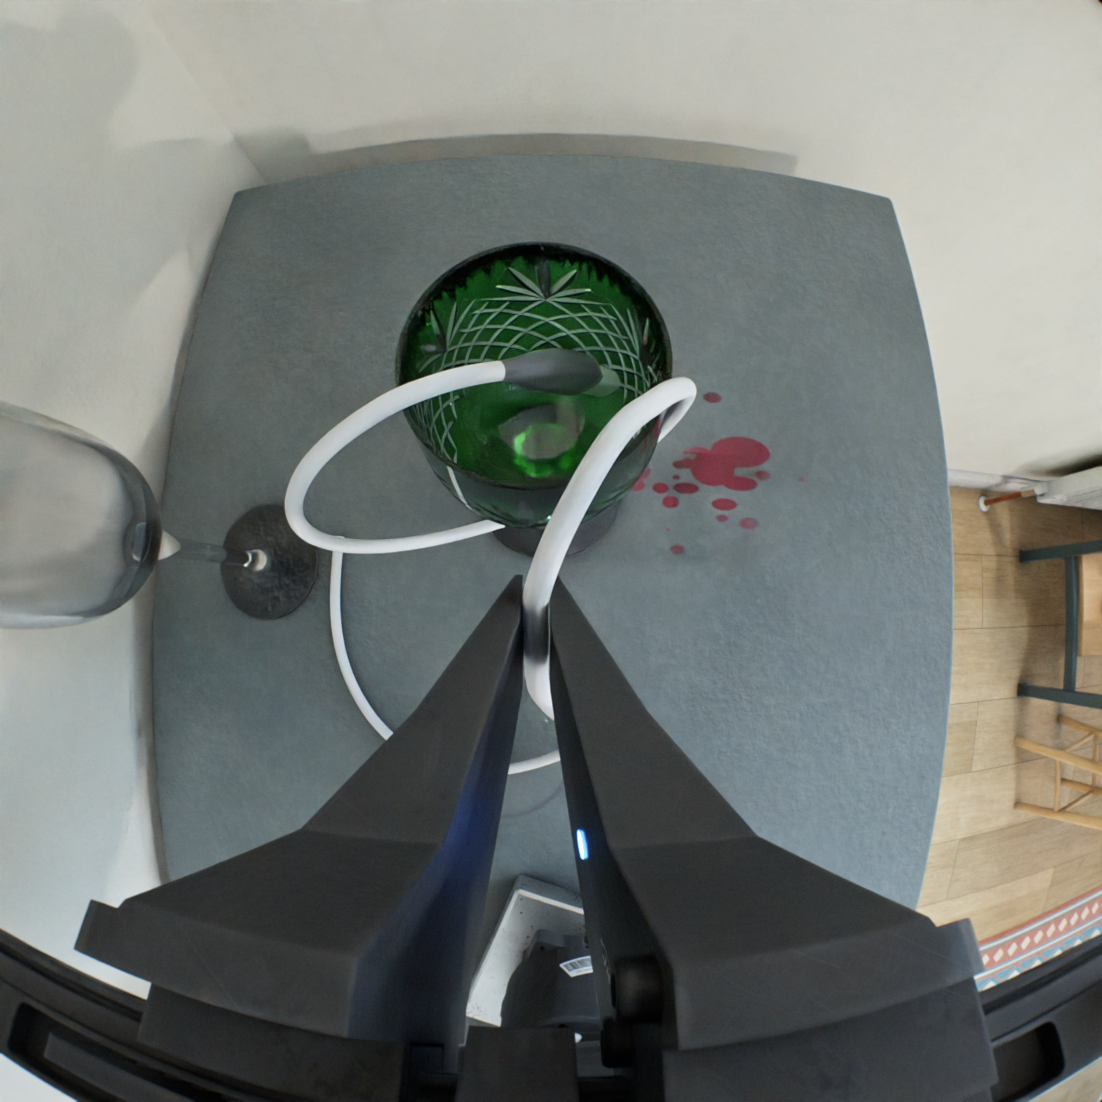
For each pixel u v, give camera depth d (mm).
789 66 223
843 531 238
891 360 245
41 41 109
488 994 206
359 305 261
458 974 61
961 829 1028
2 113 109
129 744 245
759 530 240
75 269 185
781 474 242
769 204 257
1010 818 1018
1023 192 257
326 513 250
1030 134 203
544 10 206
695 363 249
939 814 1038
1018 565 1087
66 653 204
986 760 1043
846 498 239
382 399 107
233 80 231
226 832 237
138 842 238
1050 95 166
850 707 229
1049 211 263
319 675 243
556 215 261
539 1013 156
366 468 251
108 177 187
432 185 267
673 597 239
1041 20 121
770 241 254
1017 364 519
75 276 186
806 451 242
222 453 256
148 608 270
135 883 228
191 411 260
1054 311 387
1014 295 387
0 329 149
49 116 135
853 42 192
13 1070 98
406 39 223
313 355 259
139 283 234
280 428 256
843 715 229
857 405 243
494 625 86
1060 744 1028
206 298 268
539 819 232
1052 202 252
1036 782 1023
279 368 259
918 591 233
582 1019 151
